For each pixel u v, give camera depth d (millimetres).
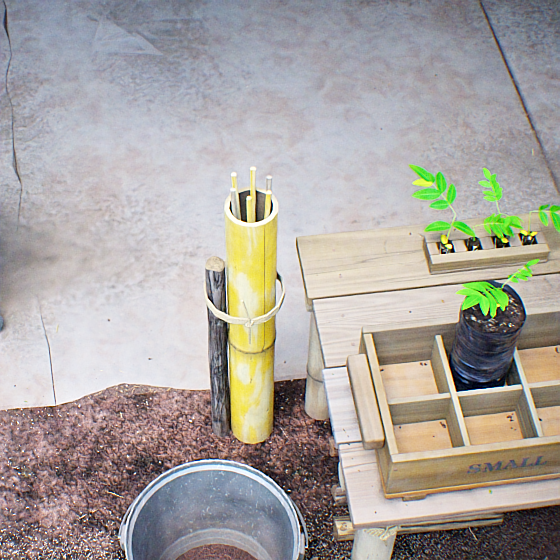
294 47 2863
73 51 2906
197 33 2919
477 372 1561
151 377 2282
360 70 2796
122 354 2320
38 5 3033
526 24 2870
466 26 2877
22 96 2814
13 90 2830
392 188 2550
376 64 2806
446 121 2670
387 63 2806
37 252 2499
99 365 2307
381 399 1545
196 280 2424
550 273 1807
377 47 2845
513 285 1793
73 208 2573
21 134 2731
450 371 1593
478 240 1804
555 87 2720
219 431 2177
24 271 2468
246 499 1920
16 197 2605
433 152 2610
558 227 1749
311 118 2702
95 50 2903
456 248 1808
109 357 2317
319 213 2518
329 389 1698
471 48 2824
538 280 1796
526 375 1655
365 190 2551
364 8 2942
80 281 2442
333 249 1861
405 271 1824
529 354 1677
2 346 2351
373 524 1567
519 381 1584
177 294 2405
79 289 2430
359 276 1824
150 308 2387
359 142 2644
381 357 1665
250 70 2819
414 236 1867
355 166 2598
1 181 2639
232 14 2957
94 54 2893
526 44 2822
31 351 2338
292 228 2496
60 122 2747
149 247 2489
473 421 1614
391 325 1617
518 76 2751
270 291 1831
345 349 1740
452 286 1800
